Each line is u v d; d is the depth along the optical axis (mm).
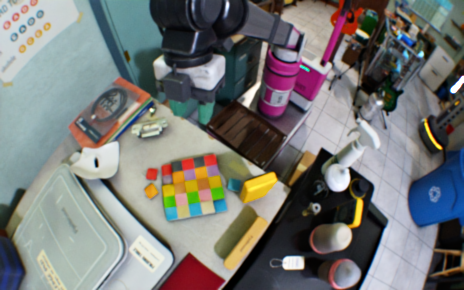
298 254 459
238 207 507
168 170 540
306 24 2862
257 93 1620
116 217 439
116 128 568
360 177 563
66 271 312
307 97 1406
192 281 410
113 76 865
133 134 604
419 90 2325
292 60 1016
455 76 1934
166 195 497
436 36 2153
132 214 451
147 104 644
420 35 2509
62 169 443
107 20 628
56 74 564
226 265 392
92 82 768
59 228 363
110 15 624
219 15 215
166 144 589
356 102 1988
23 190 599
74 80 667
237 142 1378
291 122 1490
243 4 245
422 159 1653
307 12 3186
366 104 1640
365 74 1959
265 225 438
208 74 231
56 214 380
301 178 738
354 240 468
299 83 1361
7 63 318
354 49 2076
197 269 426
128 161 559
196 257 443
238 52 1251
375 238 597
